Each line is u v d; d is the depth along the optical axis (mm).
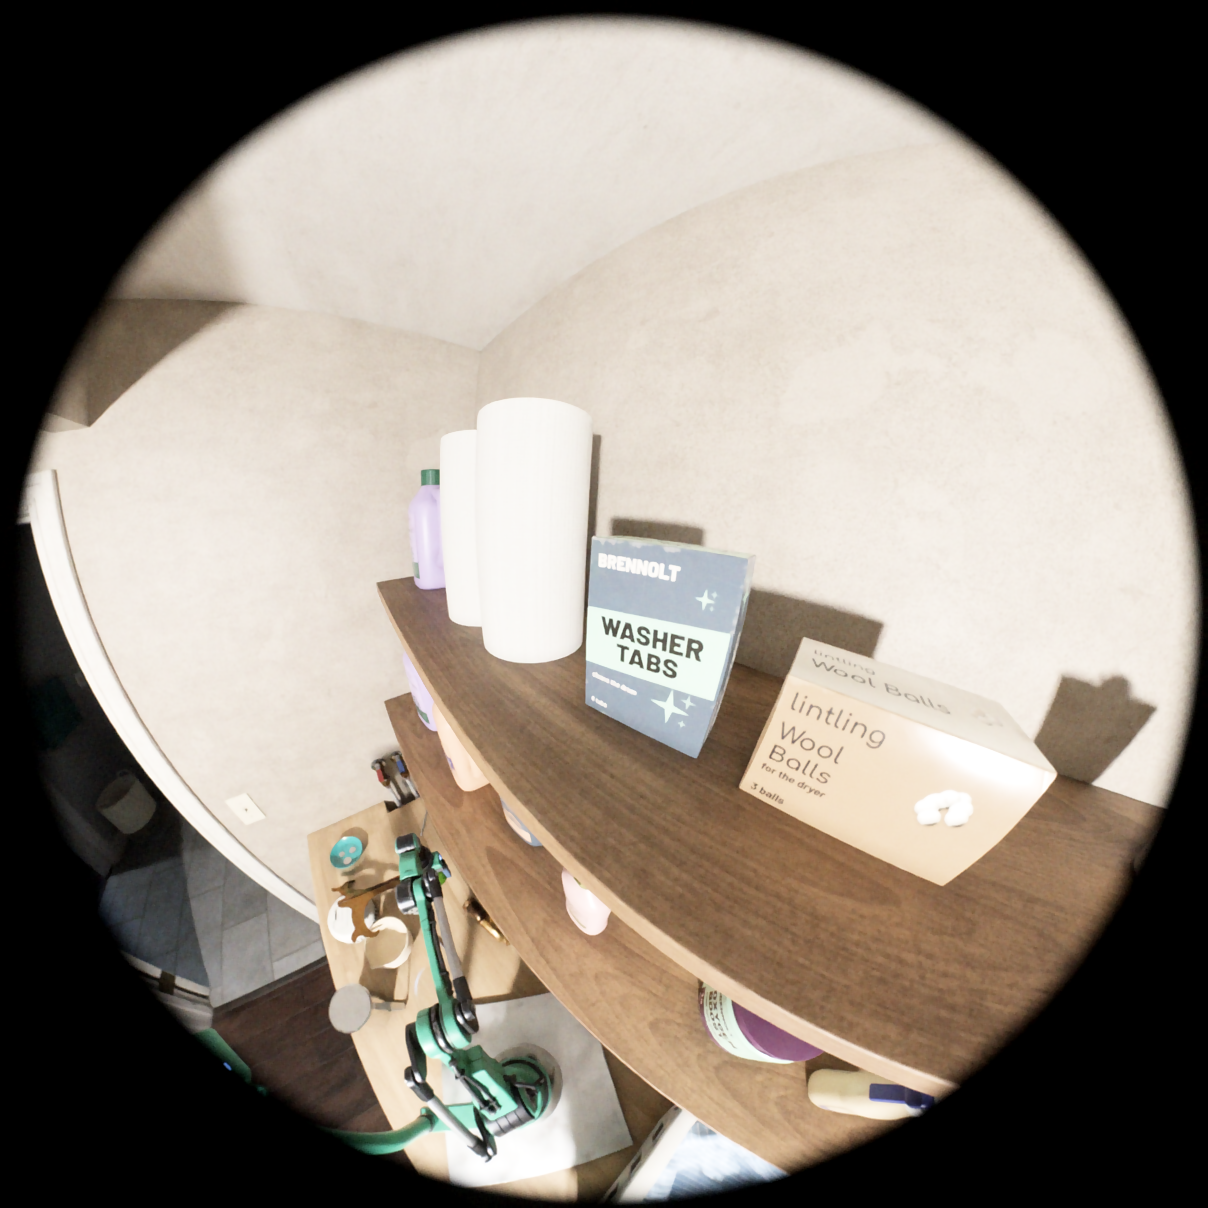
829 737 115
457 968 181
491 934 406
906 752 87
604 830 132
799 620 276
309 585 475
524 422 224
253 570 368
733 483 294
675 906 92
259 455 319
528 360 476
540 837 137
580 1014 157
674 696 185
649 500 374
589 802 150
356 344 378
